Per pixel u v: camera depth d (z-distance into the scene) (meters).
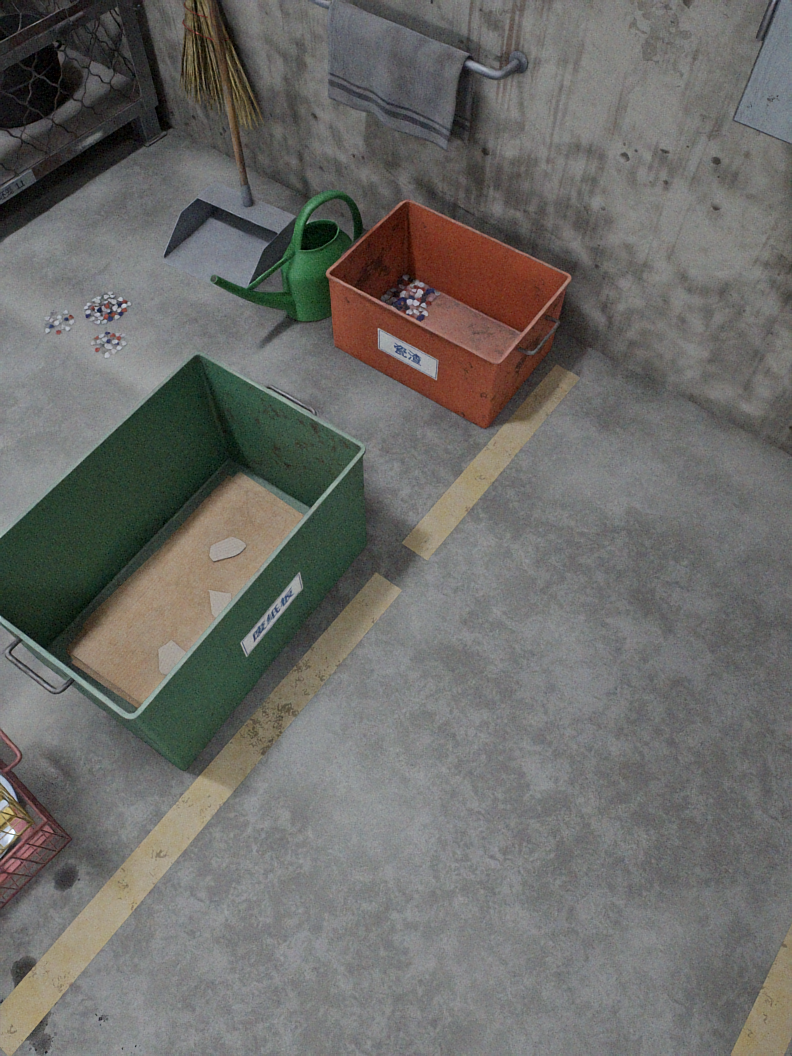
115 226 2.251
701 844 1.434
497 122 1.723
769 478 1.832
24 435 1.884
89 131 2.245
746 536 1.755
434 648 1.621
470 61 1.573
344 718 1.548
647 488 1.817
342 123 2.015
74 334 2.045
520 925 1.368
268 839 1.436
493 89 1.671
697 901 1.387
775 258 1.544
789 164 1.402
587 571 1.710
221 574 1.676
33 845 1.286
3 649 1.616
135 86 2.351
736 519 1.777
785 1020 1.297
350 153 2.073
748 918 1.374
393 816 1.457
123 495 1.571
